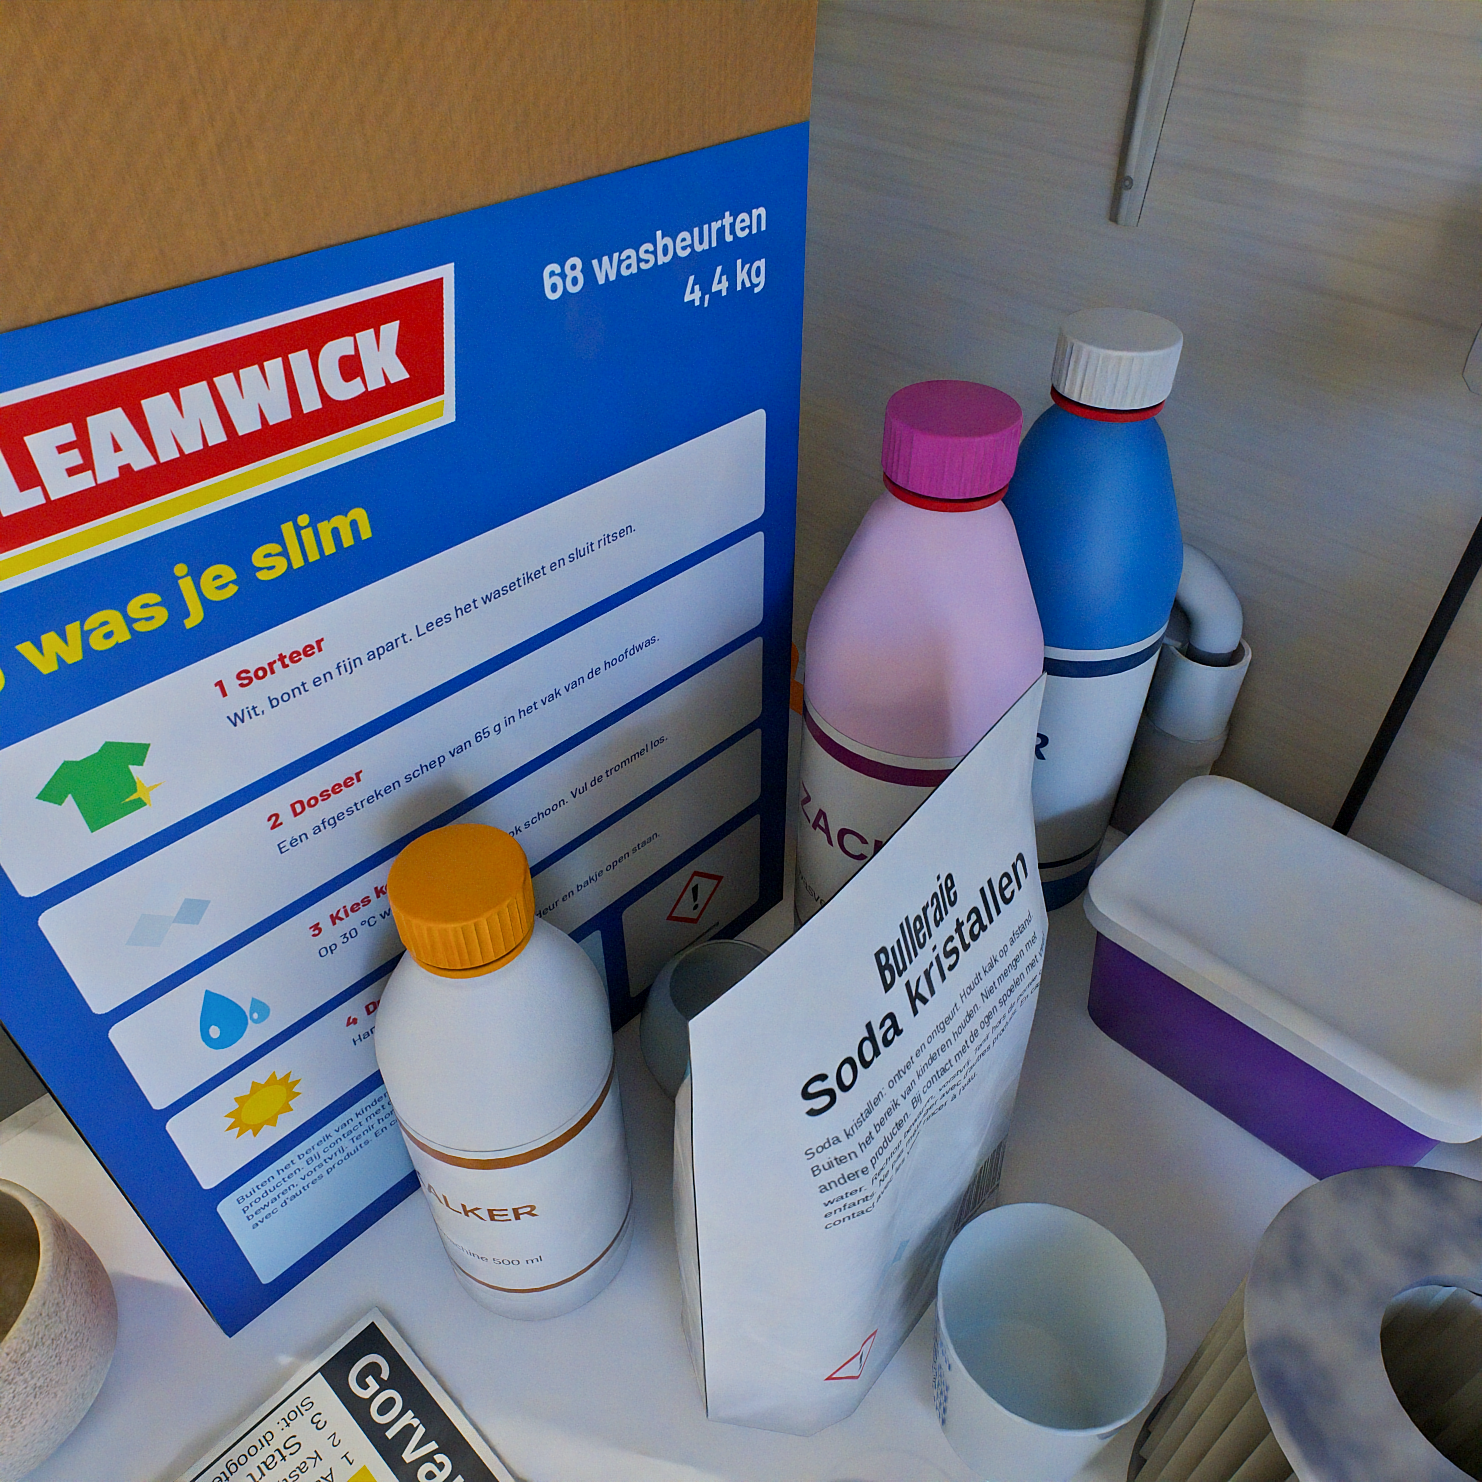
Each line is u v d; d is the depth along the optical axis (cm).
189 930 30.2
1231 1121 46.1
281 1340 39.7
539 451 31.2
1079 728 46.0
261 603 27.2
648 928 47.0
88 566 23.9
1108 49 49.6
